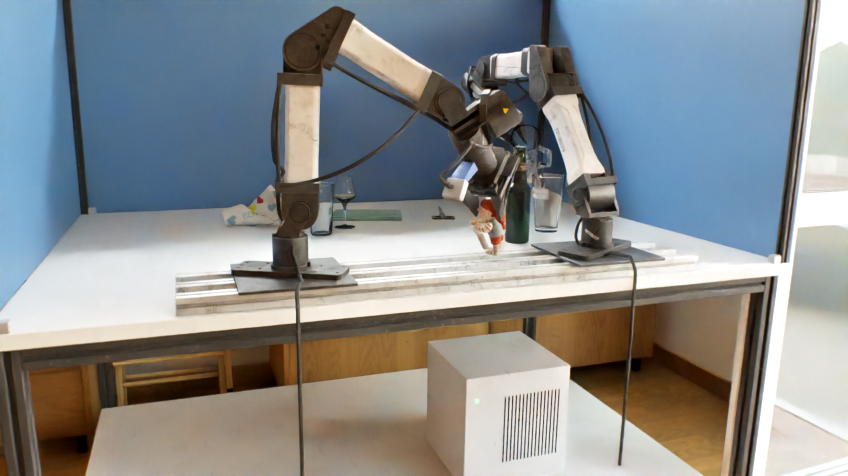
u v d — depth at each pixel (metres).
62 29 1.800
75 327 0.992
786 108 1.422
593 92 2.088
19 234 1.215
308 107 1.099
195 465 1.731
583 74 2.134
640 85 1.872
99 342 1.013
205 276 1.182
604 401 2.651
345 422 1.973
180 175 2.027
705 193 1.661
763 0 1.460
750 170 1.524
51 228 1.506
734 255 1.510
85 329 0.993
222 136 2.045
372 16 2.124
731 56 1.556
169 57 1.952
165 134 1.990
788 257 1.438
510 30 2.288
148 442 1.843
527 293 1.236
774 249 1.473
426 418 2.004
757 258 1.483
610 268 1.303
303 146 1.112
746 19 1.508
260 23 2.017
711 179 1.639
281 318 1.090
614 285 1.298
